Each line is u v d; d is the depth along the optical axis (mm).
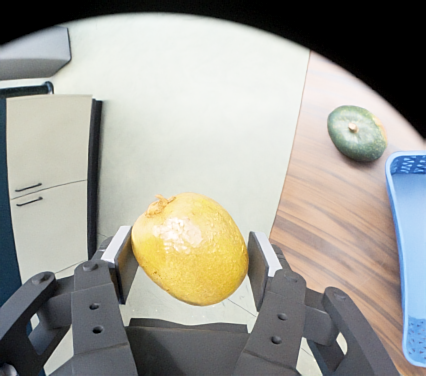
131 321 74
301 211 272
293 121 558
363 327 65
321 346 86
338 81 104
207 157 927
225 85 593
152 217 98
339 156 180
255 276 105
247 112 647
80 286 83
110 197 1481
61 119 893
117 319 64
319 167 211
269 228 964
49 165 1084
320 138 181
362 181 180
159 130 960
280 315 63
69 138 1026
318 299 81
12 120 720
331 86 115
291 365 52
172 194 1190
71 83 960
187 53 530
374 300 257
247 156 806
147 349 65
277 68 407
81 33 592
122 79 801
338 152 178
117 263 97
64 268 1686
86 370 52
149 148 1074
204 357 63
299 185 249
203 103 722
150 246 101
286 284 78
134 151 1141
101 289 72
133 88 824
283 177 768
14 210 1136
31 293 84
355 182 188
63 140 1013
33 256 1439
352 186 195
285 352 54
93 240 1803
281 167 743
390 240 196
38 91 1018
